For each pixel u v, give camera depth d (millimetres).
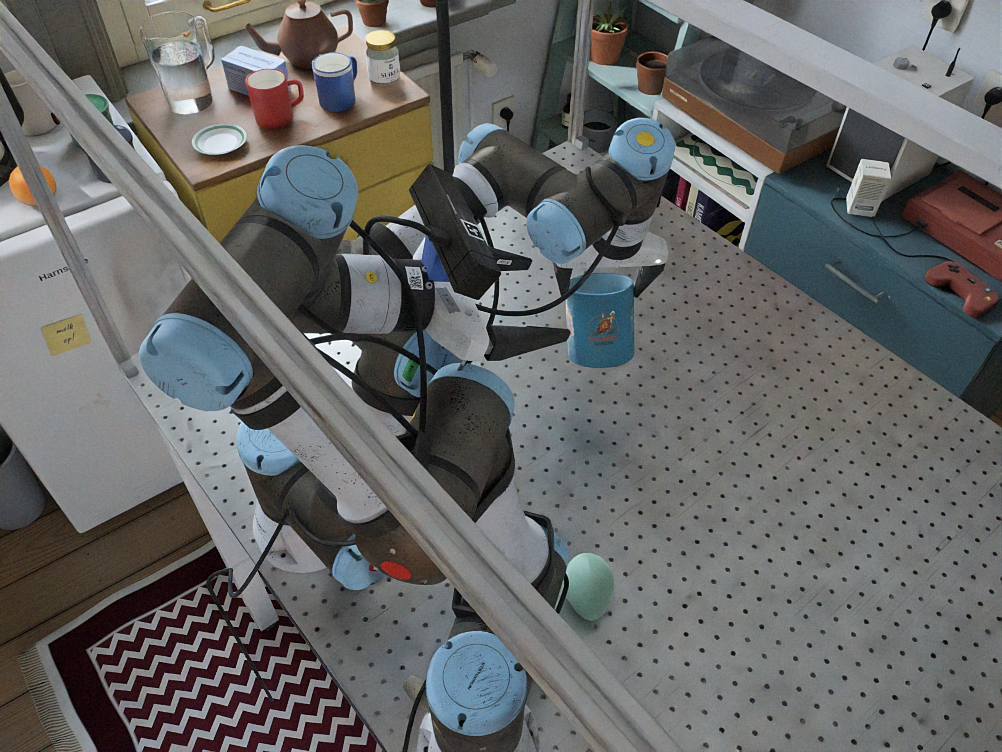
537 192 839
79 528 2005
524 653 334
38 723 1780
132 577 1999
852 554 1067
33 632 1908
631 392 1232
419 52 2352
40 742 1755
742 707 944
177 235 484
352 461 402
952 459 1161
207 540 2064
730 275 1393
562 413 1207
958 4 1915
